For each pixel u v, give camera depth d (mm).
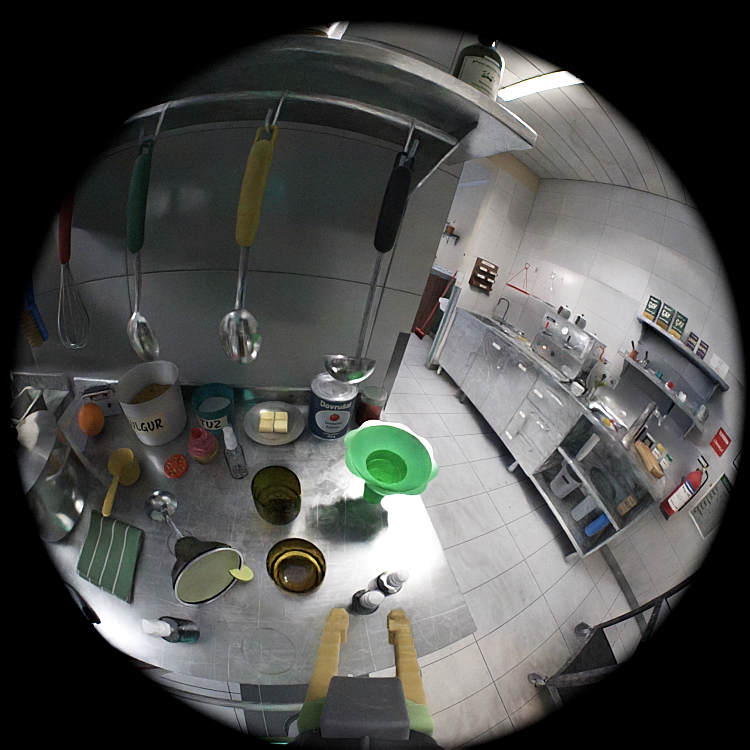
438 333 2819
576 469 1237
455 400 2562
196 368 474
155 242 276
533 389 1625
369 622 240
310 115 202
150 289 327
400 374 2720
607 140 455
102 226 182
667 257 675
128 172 146
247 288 412
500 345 1965
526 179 1663
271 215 340
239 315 255
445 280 3601
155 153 155
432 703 392
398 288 504
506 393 1893
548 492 1446
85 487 191
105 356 347
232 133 204
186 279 352
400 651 104
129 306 321
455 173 355
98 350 328
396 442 423
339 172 320
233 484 370
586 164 899
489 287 2470
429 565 338
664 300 810
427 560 346
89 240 178
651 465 744
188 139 172
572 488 1327
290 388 563
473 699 386
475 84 125
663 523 681
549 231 1776
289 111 183
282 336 500
